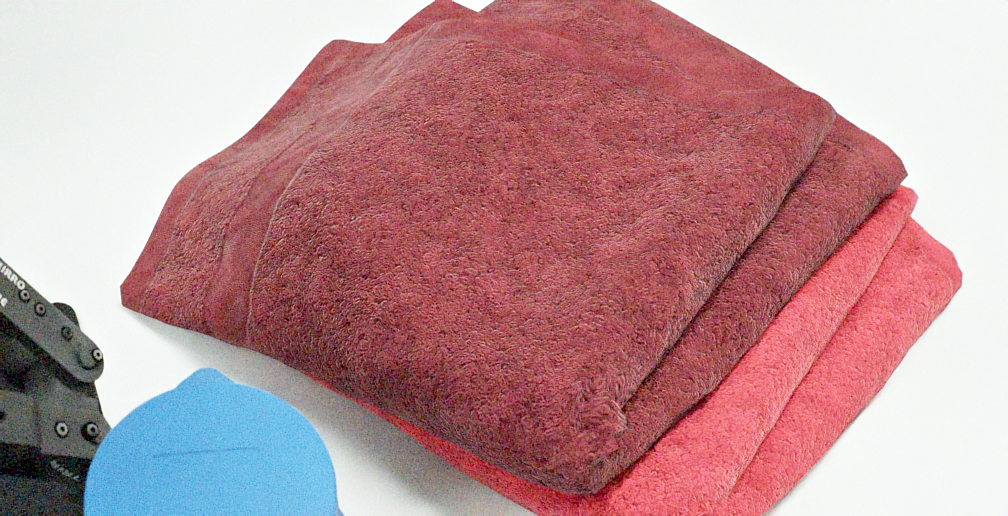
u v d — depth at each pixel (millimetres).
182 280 483
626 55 492
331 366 446
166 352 486
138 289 489
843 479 471
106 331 490
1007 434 482
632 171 459
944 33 583
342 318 441
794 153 458
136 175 526
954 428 482
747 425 443
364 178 461
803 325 462
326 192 461
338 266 446
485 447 418
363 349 436
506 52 491
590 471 408
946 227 529
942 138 552
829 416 469
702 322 447
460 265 437
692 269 434
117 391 477
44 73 552
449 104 478
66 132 536
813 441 464
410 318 430
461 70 488
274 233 462
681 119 472
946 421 484
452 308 429
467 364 419
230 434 301
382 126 477
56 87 548
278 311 456
